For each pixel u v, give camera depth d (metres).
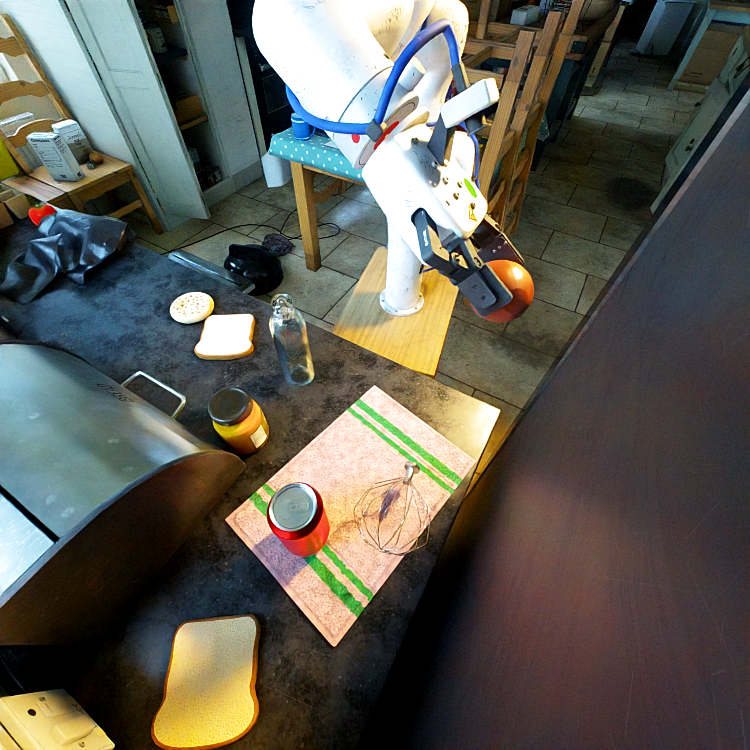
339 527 0.512
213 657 0.416
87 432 0.426
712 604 0.102
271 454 0.582
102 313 0.769
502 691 0.208
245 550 0.496
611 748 0.113
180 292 0.813
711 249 0.211
